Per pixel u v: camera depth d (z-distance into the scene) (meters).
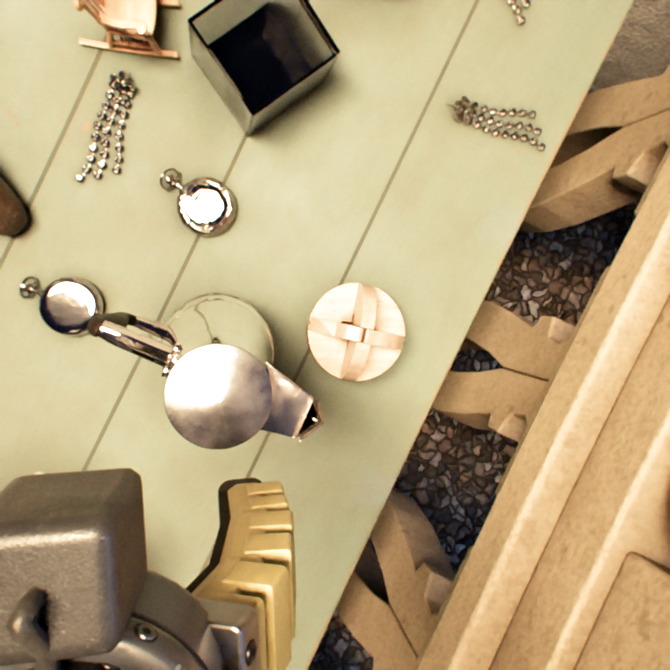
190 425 0.327
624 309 0.469
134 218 0.582
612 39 0.631
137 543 0.124
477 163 0.622
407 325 0.624
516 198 0.630
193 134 0.584
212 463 0.608
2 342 0.575
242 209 0.594
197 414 0.326
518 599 0.473
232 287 0.598
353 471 0.627
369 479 0.630
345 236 0.609
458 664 0.470
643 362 0.461
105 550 0.108
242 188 0.593
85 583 0.108
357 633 0.745
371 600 0.747
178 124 0.582
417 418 0.632
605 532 0.423
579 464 0.472
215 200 0.581
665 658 0.365
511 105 0.622
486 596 0.470
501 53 0.617
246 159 0.592
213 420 0.327
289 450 0.617
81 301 0.566
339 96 0.599
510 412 0.644
